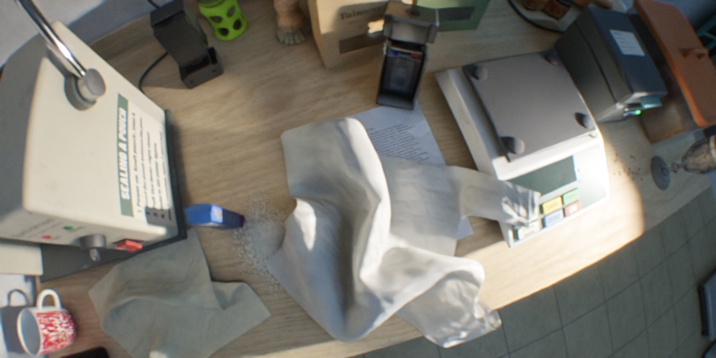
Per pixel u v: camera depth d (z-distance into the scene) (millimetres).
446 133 454
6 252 310
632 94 329
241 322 396
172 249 420
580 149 379
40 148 176
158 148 396
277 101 471
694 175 431
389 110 463
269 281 410
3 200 153
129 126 329
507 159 363
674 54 334
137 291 374
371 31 421
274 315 399
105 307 389
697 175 430
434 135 453
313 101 469
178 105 475
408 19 340
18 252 337
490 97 379
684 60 332
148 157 363
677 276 1198
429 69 480
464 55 487
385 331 392
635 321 1163
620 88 349
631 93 329
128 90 338
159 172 384
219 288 395
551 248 411
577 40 412
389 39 386
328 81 477
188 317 397
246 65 489
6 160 161
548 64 393
